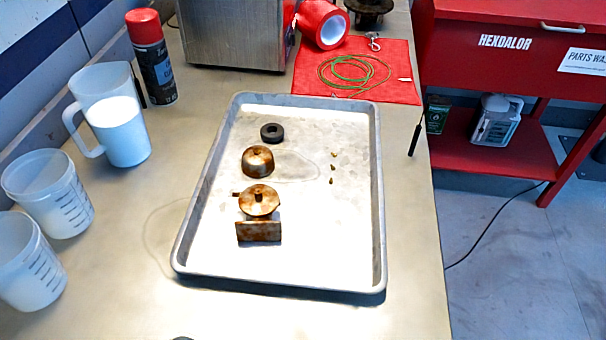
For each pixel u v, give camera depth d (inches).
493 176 77.39
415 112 33.91
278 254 23.70
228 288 22.25
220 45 36.00
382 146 30.81
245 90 35.74
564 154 82.26
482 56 51.58
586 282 61.39
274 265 23.17
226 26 34.52
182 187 27.48
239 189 27.26
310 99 33.22
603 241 66.90
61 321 20.72
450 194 73.92
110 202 26.42
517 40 49.29
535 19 46.64
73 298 21.64
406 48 41.56
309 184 27.70
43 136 28.03
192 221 24.52
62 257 23.44
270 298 21.87
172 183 27.72
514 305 58.61
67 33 30.70
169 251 23.87
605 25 45.83
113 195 26.85
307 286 21.16
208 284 22.40
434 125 72.96
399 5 49.33
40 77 28.46
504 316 57.39
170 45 41.30
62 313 21.02
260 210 23.48
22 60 26.61
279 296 21.97
